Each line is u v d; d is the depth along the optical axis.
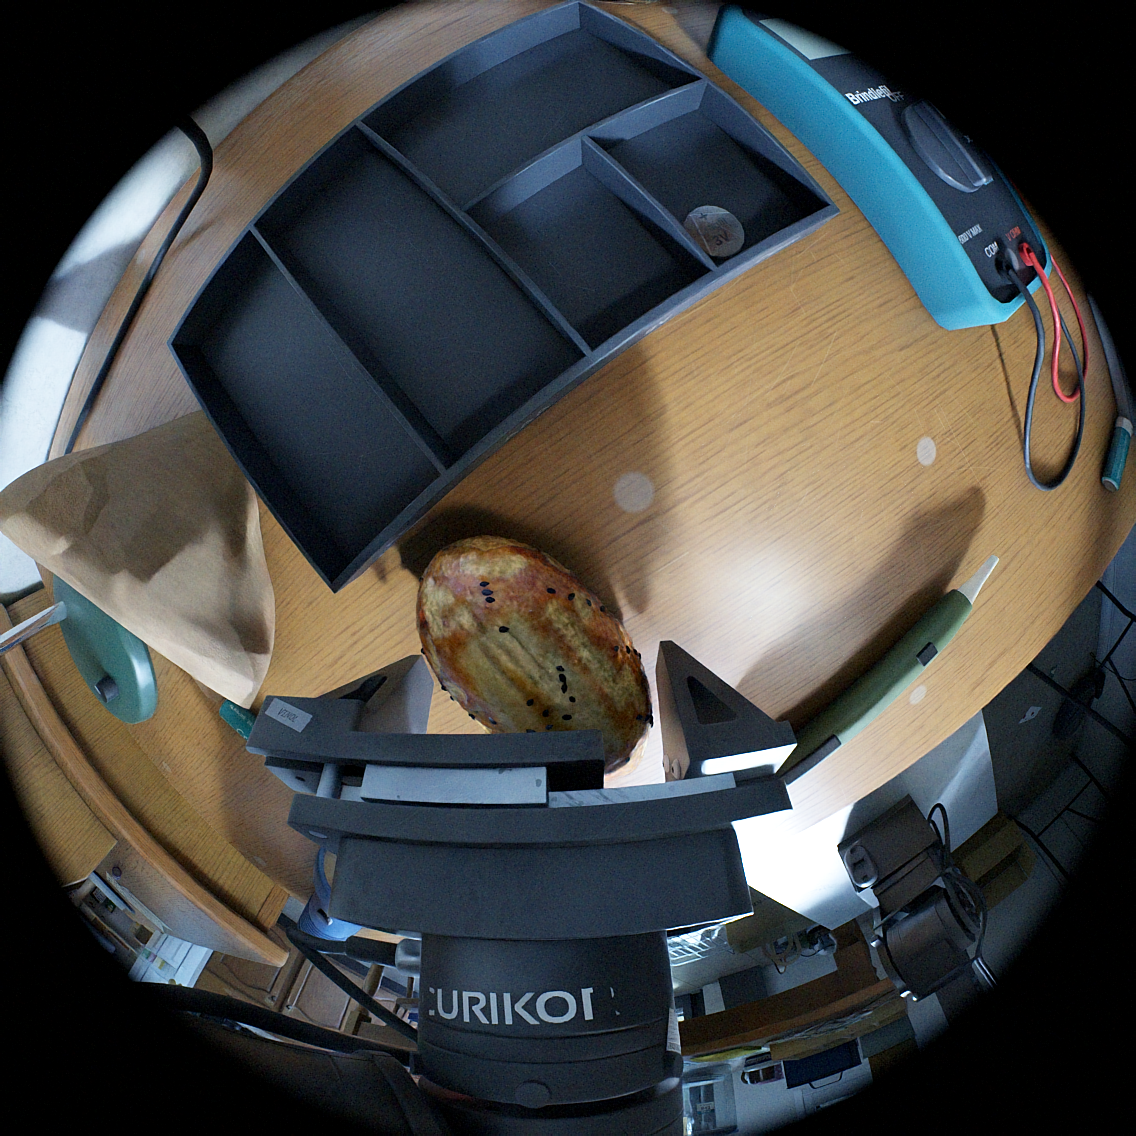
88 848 0.160
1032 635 0.144
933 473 0.126
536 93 0.087
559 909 0.061
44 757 0.162
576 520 0.142
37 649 0.186
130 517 0.093
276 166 0.097
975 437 0.118
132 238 0.099
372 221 0.107
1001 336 0.101
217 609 0.111
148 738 0.211
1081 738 1.082
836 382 0.120
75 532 0.079
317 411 0.130
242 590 0.122
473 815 0.072
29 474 0.070
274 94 0.078
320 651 0.166
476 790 0.079
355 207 0.105
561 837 0.069
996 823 1.192
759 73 0.067
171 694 0.189
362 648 0.164
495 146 0.097
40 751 0.160
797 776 0.148
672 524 0.140
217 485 0.118
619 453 0.134
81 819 0.170
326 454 0.135
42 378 0.105
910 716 0.162
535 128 0.094
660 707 0.141
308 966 1.624
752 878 0.357
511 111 0.091
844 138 0.070
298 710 0.090
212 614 0.109
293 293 0.116
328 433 0.133
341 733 0.086
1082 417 0.099
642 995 0.053
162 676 0.185
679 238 0.095
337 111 0.088
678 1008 1.755
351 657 0.165
